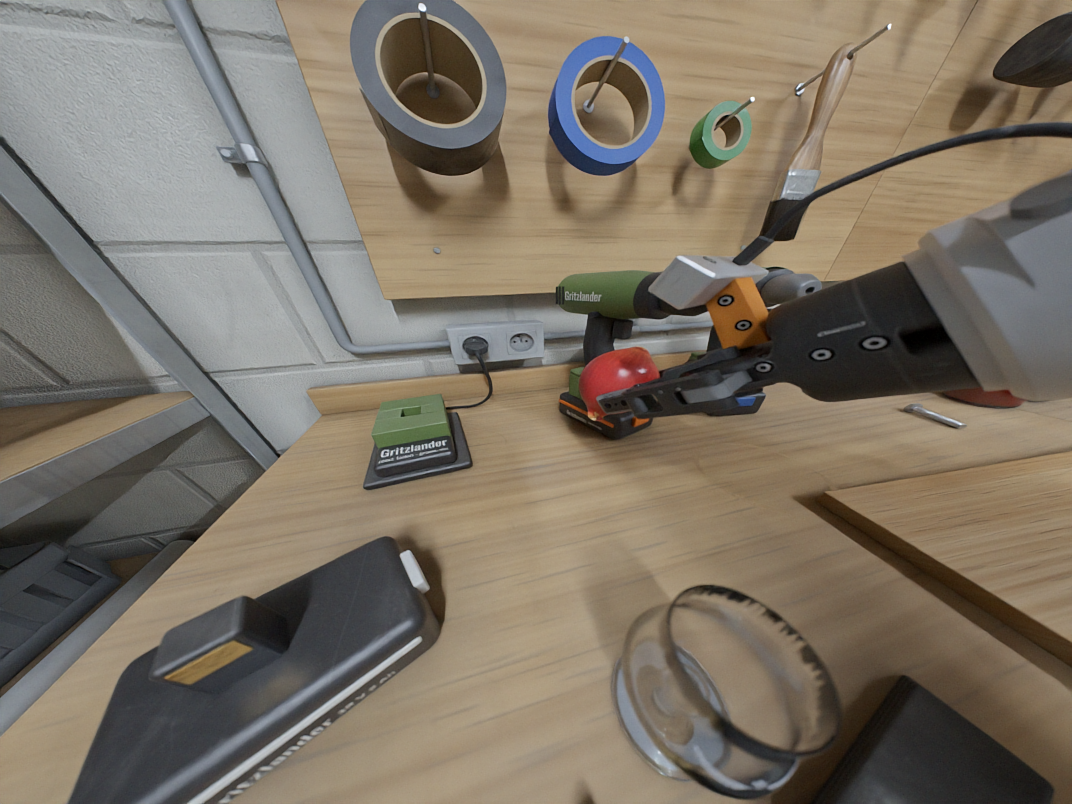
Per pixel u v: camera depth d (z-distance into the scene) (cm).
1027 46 32.3
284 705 11.1
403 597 14.7
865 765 10.6
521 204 33.2
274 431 46.6
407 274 34.7
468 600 18.0
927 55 34.1
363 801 11.1
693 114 32.1
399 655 13.4
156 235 30.3
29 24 22.0
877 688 13.7
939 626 15.9
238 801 11.2
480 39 21.4
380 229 31.5
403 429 30.5
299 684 11.6
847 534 21.7
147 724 10.6
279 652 12.3
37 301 31.1
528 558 20.6
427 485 28.4
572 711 13.2
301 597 14.8
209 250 31.9
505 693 13.9
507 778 11.5
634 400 17.1
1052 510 21.5
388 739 12.6
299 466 32.1
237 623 11.0
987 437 33.3
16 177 24.8
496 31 25.3
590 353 34.4
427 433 31.8
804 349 12.3
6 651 39.2
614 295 26.9
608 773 11.6
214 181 29.0
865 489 24.1
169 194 28.8
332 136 26.6
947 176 44.2
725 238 41.6
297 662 12.3
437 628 15.5
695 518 23.5
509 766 11.8
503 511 24.9
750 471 28.9
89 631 39.0
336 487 28.5
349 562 16.6
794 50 30.9
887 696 13.2
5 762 12.3
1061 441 32.1
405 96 26.2
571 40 26.6
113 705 11.2
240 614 11.3
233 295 34.8
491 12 24.6
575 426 38.8
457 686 14.2
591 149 26.8
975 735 11.2
